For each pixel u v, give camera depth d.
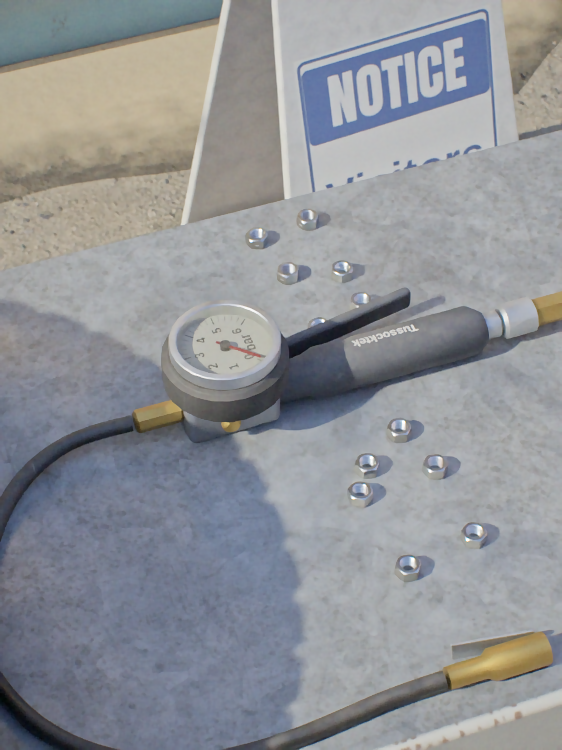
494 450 1.158
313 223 1.294
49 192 2.297
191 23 2.529
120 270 1.273
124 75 2.448
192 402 1.123
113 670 1.051
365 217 1.306
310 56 1.816
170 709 1.033
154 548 1.109
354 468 1.145
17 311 1.247
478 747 0.682
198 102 2.410
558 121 2.378
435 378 1.201
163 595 1.086
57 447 1.144
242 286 1.261
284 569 1.098
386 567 1.098
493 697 1.035
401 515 1.124
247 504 1.131
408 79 1.873
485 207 1.312
